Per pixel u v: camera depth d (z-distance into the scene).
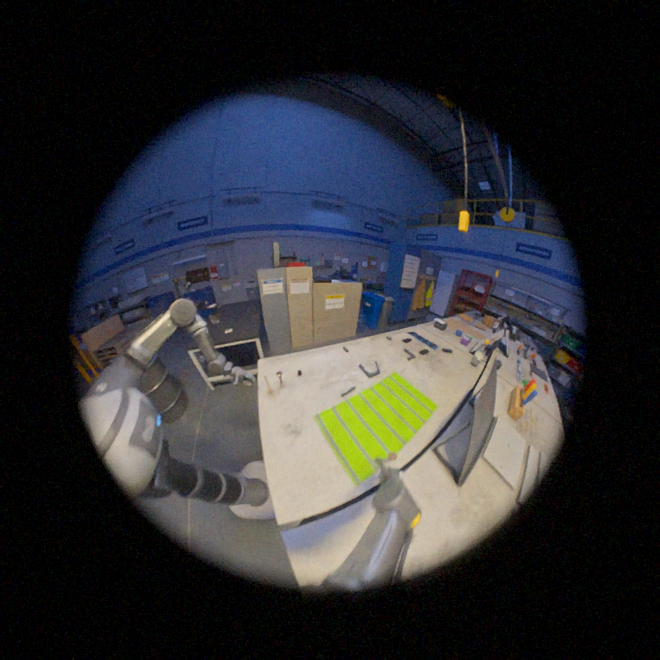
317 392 0.581
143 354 0.175
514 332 1.081
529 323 1.646
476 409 0.204
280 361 0.755
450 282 3.558
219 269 3.375
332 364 0.752
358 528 0.150
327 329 2.439
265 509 0.391
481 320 1.648
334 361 0.775
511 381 0.481
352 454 0.347
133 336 1.393
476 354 0.657
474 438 0.206
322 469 0.306
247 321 1.593
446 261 3.962
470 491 0.147
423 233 4.458
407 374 0.674
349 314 2.474
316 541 0.122
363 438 0.395
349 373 0.692
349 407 0.512
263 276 1.630
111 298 1.568
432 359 0.779
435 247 4.197
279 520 0.162
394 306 2.897
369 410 0.496
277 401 0.525
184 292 3.136
